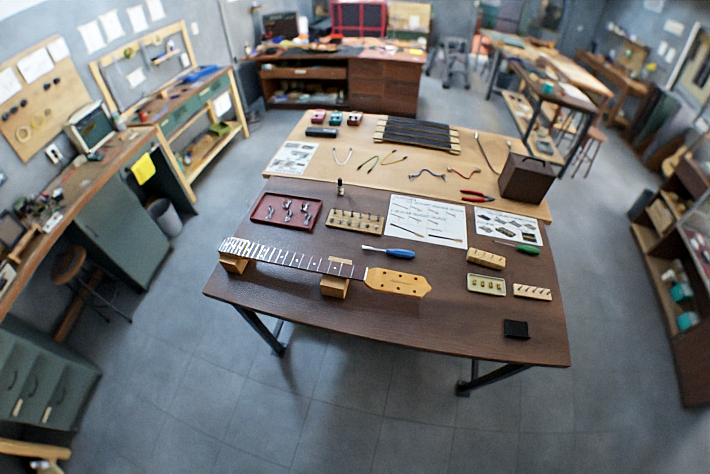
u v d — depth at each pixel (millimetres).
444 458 1087
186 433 1184
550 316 702
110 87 1530
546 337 663
